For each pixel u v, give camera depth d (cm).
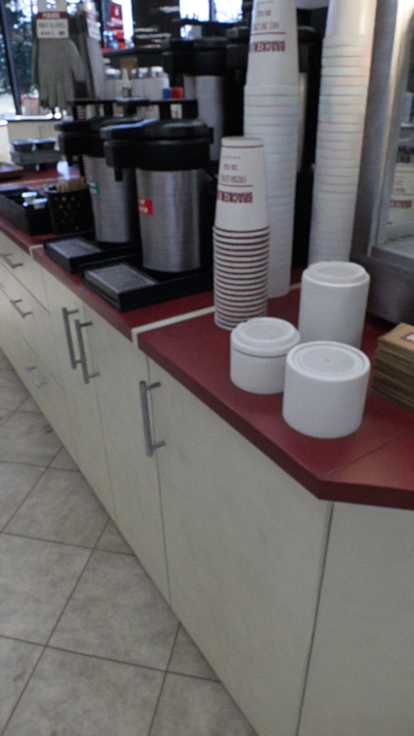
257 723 95.4
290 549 65.4
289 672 76.5
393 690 71.5
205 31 113.7
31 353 181.4
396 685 70.8
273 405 64.5
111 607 133.9
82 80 136.6
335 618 65.9
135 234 117.8
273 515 66.6
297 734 83.1
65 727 107.5
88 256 110.4
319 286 68.0
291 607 69.8
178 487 93.6
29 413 215.1
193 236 96.3
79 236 126.3
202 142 89.6
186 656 121.7
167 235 95.2
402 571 59.3
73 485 175.8
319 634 68.2
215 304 85.6
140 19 513.0
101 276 100.7
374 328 83.9
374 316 88.1
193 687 115.1
